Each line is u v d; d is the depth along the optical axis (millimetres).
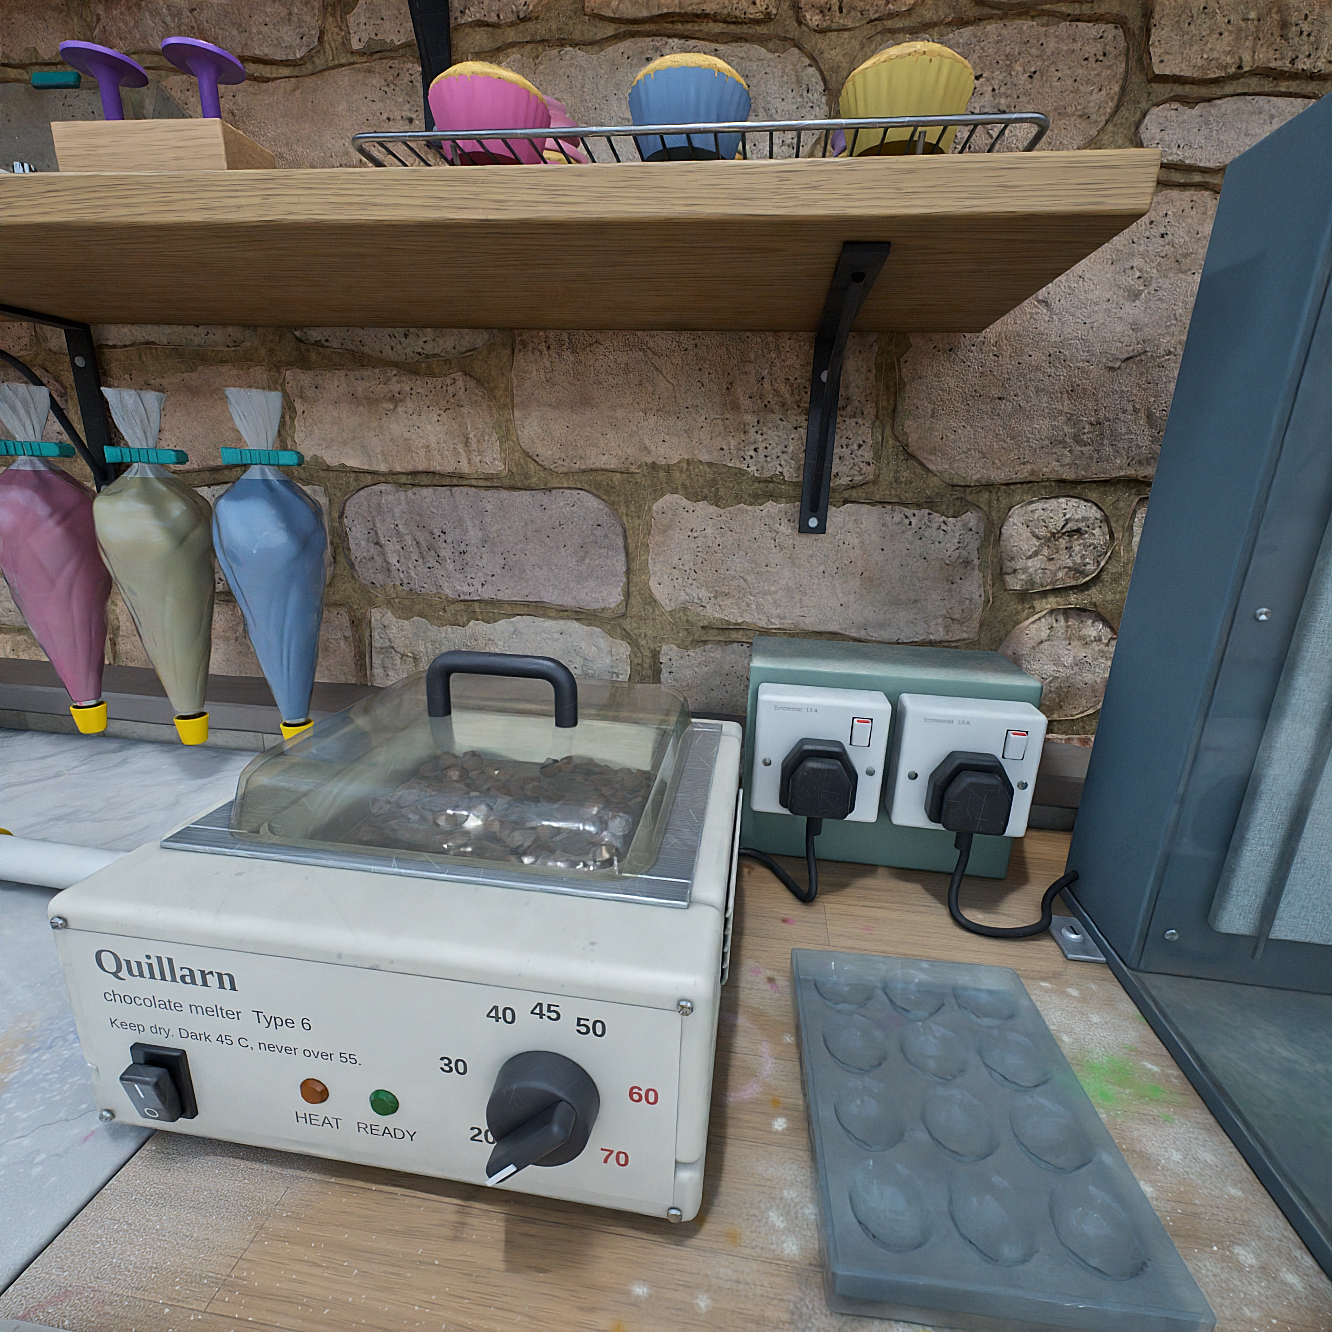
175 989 243
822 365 548
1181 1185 271
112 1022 252
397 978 227
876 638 617
